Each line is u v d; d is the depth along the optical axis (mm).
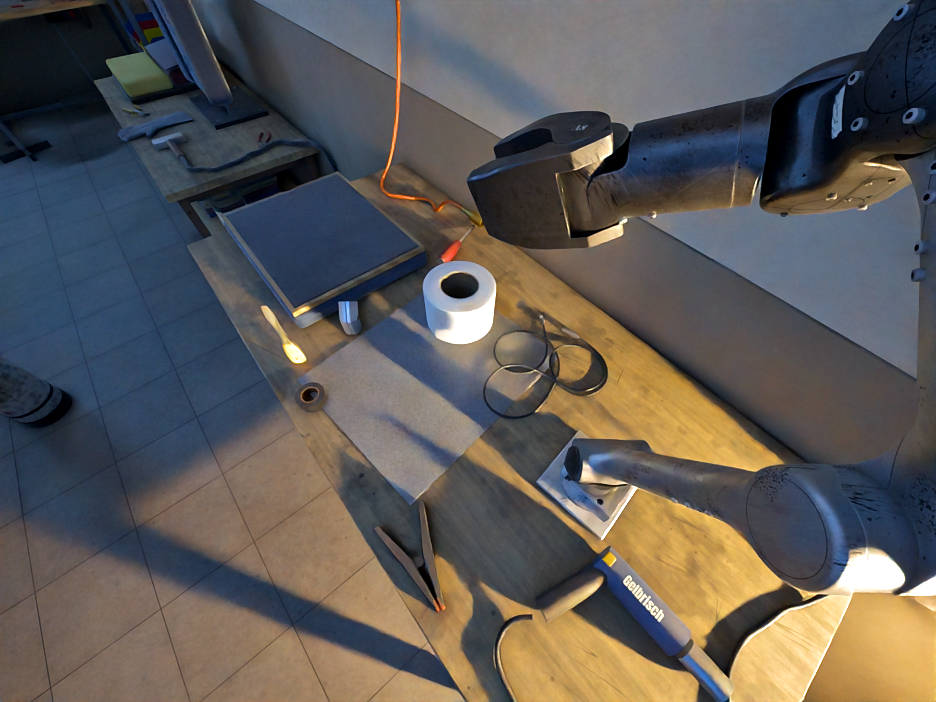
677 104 538
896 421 534
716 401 740
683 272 673
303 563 1307
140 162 2795
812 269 518
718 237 593
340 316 780
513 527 599
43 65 3154
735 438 695
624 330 839
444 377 755
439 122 983
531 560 572
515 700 474
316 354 783
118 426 1582
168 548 1322
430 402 722
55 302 1975
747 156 216
